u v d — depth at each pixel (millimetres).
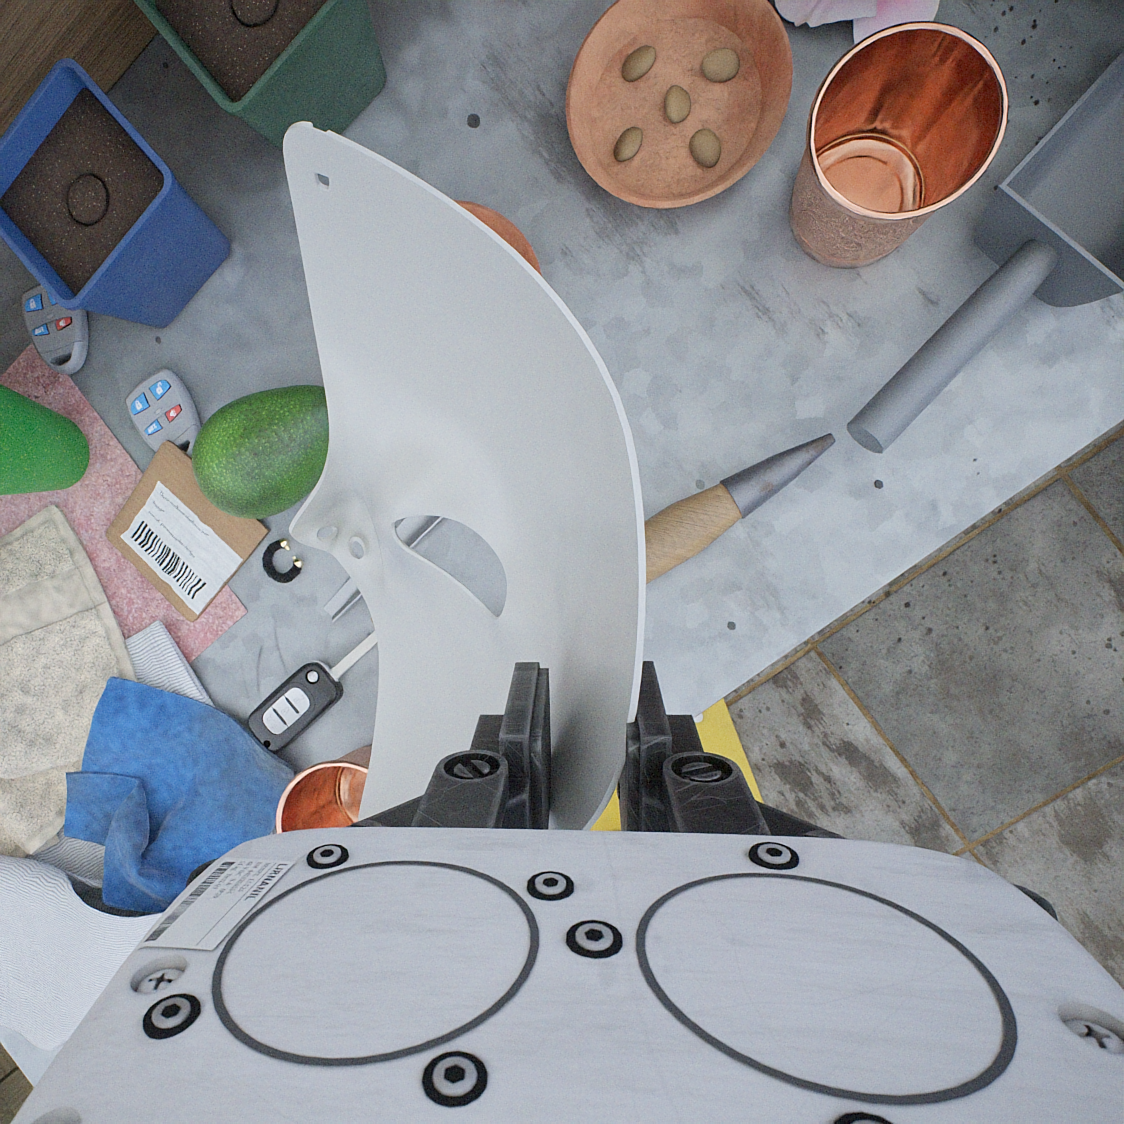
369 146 466
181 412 502
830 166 414
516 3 438
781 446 440
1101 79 348
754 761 1314
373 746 263
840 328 425
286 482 451
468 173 456
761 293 431
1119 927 1227
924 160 397
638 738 133
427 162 460
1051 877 1238
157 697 532
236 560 517
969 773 1244
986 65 328
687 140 423
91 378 526
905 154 405
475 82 448
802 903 79
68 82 414
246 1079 62
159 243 433
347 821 523
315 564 510
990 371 413
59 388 531
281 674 526
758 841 93
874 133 404
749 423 442
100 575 544
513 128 447
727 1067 59
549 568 189
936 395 384
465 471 198
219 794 534
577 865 88
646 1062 59
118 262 417
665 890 82
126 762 546
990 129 336
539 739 136
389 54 456
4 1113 749
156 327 511
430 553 492
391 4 452
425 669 248
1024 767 1225
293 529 244
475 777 129
